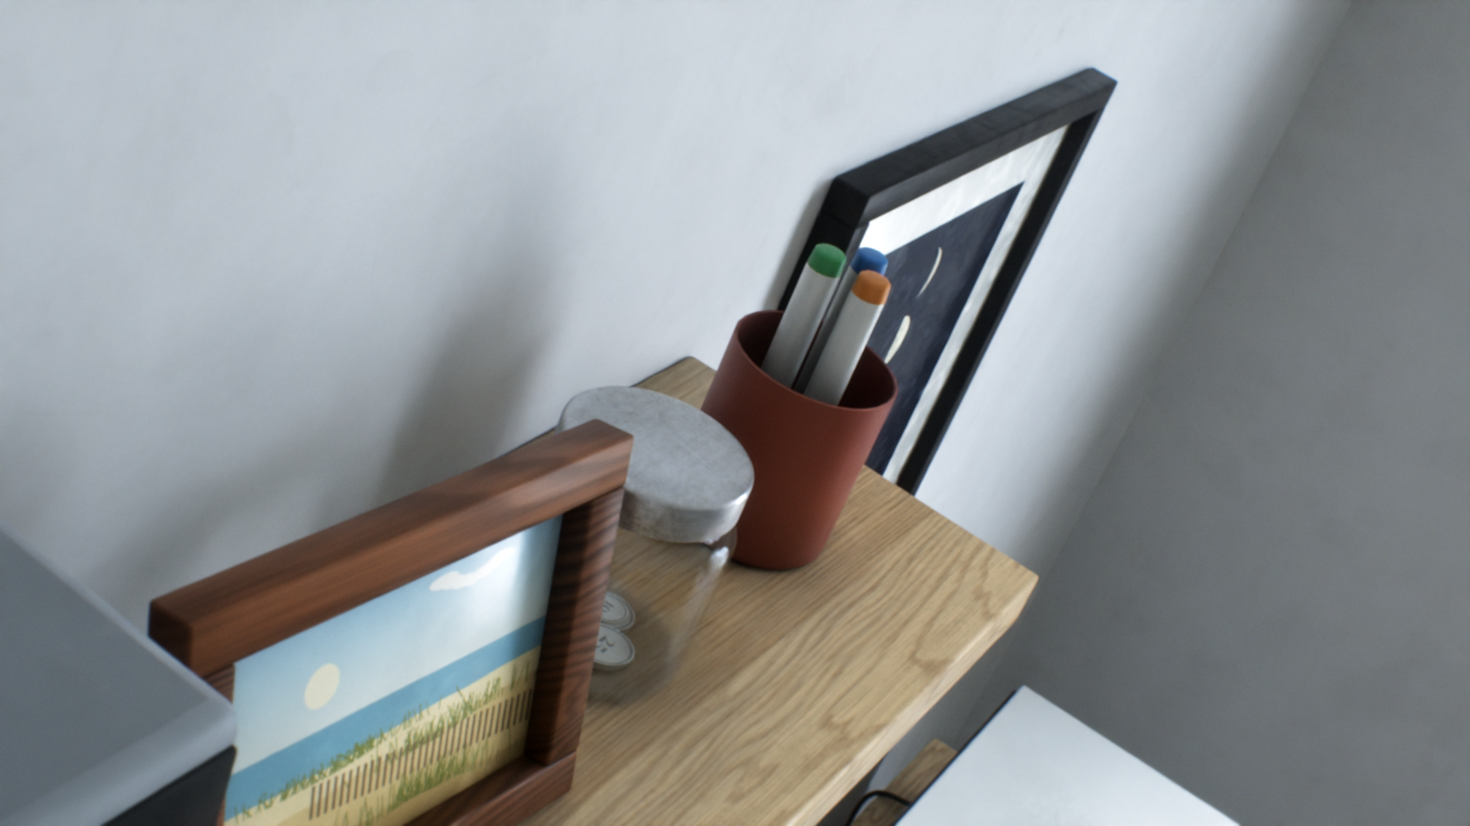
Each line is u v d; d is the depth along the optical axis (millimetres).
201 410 622
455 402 782
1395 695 2455
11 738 397
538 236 763
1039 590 2660
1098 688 2659
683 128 824
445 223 694
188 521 653
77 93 487
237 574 509
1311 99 2295
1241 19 1721
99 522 605
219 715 428
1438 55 2206
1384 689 2460
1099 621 2630
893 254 1151
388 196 650
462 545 571
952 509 1802
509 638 633
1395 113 2251
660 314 919
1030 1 1144
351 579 532
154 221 546
